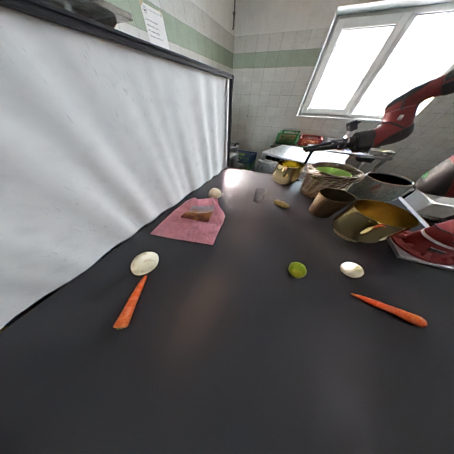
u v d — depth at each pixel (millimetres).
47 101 276
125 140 434
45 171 310
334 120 1972
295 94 1904
